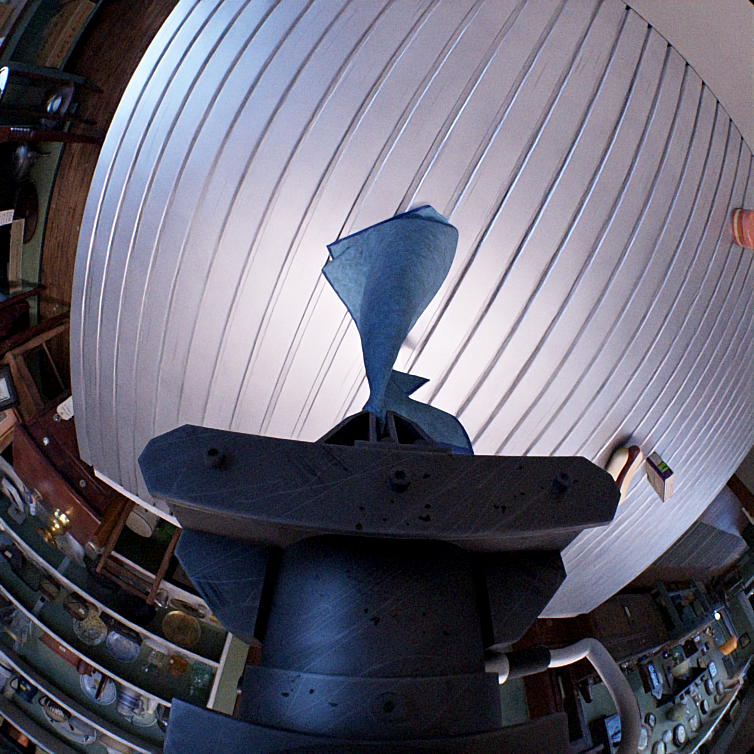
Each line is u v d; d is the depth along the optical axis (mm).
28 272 1019
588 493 62
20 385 835
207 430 68
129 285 384
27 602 634
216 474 59
